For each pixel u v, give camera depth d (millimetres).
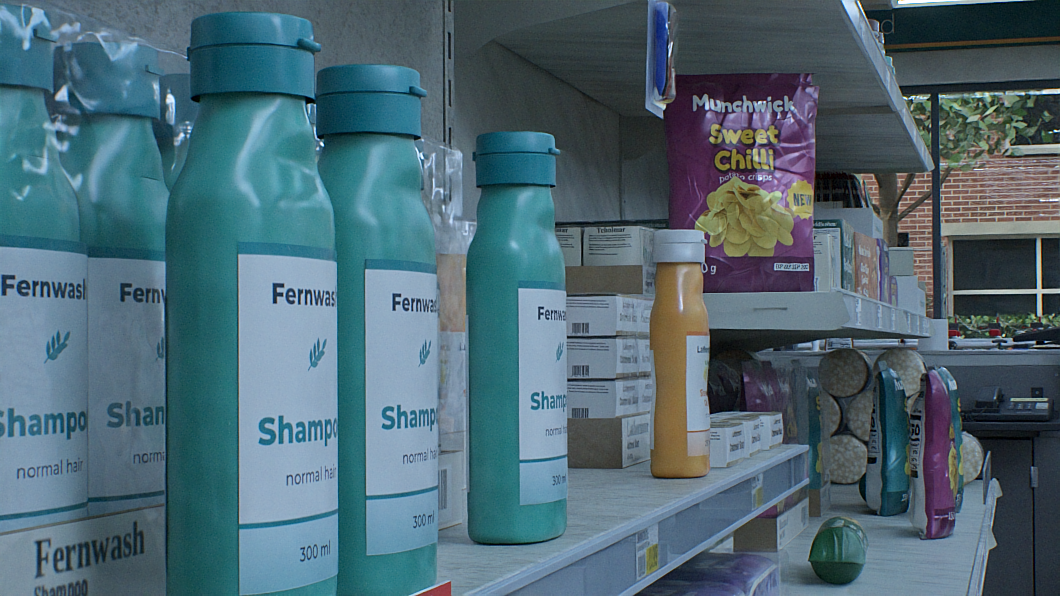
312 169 605
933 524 2612
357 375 670
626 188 3002
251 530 563
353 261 671
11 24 582
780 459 1593
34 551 569
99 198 639
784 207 2013
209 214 564
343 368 670
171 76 730
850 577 2109
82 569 597
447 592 655
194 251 565
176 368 567
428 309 707
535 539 890
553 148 913
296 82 589
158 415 659
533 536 888
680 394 1338
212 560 561
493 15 1979
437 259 1276
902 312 2843
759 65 2437
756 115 2032
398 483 679
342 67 692
